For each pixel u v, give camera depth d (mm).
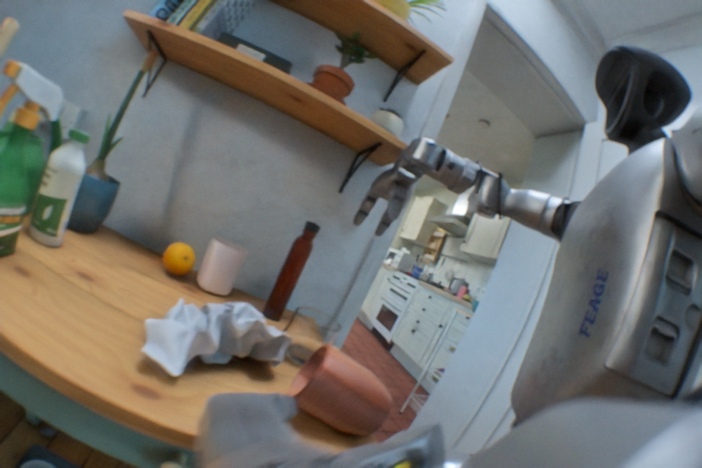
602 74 228
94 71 445
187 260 466
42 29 350
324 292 687
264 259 635
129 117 498
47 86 171
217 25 443
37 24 337
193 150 558
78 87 436
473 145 2703
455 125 2524
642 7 566
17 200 181
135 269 399
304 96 477
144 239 544
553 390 156
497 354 1083
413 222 4222
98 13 412
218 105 562
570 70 941
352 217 687
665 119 188
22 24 311
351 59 547
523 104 1169
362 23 542
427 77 643
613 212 155
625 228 138
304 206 649
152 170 534
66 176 267
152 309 321
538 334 234
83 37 412
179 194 560
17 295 157
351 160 670
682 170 96
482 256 2674
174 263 450
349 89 536
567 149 1116
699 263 93
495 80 1129
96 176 381
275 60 461
